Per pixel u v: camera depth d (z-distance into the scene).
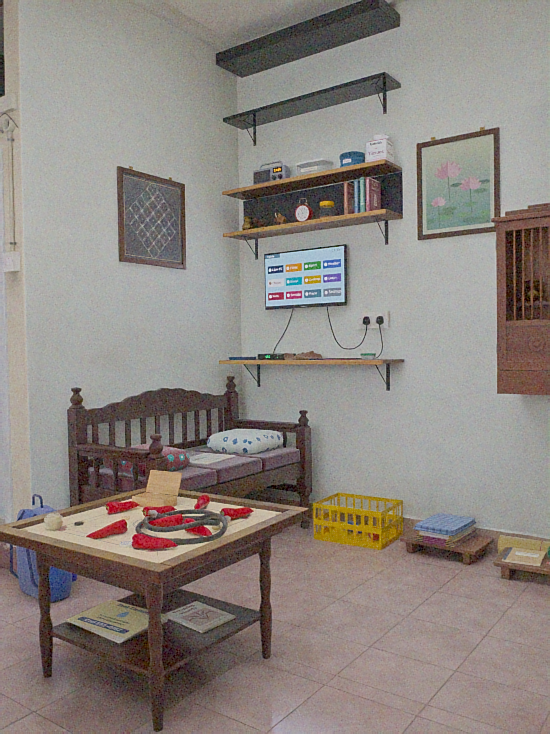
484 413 3.312
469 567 3.034
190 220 3.831
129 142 3.441
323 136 3.809
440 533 3.105
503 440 3.260
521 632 2.334
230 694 1.952
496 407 3.275
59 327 3.097
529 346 2.863
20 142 2.923
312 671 2.084
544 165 3.091
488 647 2.224
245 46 3.798
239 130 4.176
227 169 4.103
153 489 2.407
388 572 2.989
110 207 3.342
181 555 1.726
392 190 3.556
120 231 3.370
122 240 3.381
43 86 3.008
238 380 4.213
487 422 3.305
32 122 2.964
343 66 3.711
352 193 3.579
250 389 4.206
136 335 3.495
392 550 3.310
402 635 2.333
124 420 3.432
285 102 3.718
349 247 3.736
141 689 1.987
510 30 3.156
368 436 3.712
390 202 3.566
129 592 2.792
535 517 3.181
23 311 2.952
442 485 3.460
